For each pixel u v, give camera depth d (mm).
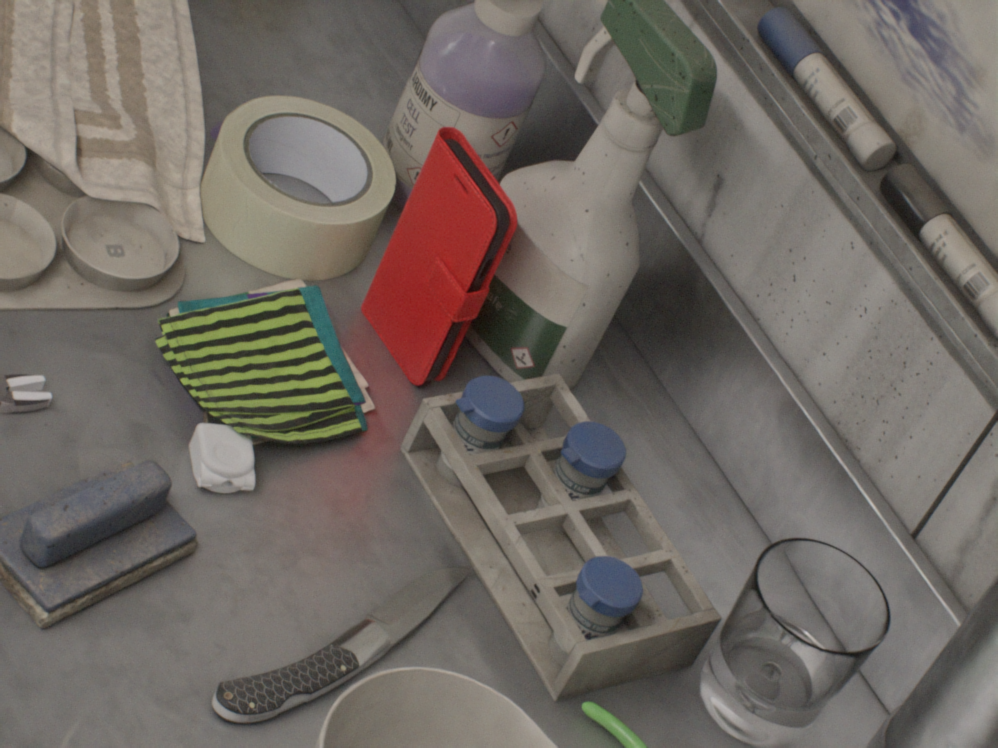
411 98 1749
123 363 1611
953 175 1519
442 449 1602
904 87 1540
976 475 1562
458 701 1363
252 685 1463
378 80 1875
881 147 1525
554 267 1645
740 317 1690
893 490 1618
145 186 1687
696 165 1722
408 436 1630
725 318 1698
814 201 1637
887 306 1598
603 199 1623
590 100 1789
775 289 1677
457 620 1563
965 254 1482
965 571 1581
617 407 1732
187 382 1598
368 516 1594
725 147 1696
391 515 1601
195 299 1668
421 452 1639
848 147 1545
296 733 1468
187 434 1589
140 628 1481
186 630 1490
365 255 1742
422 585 1562
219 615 1505
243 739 1453
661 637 1550
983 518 1563
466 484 1586
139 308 1645
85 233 1667
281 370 1626
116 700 1443
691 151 1724
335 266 1714
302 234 1683
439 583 1567
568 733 1534
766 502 1692
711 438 1727
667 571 1595
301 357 1636
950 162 1519
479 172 1605
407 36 1920
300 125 1745
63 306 1622
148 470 1497
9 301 1609
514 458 1605
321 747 1293
